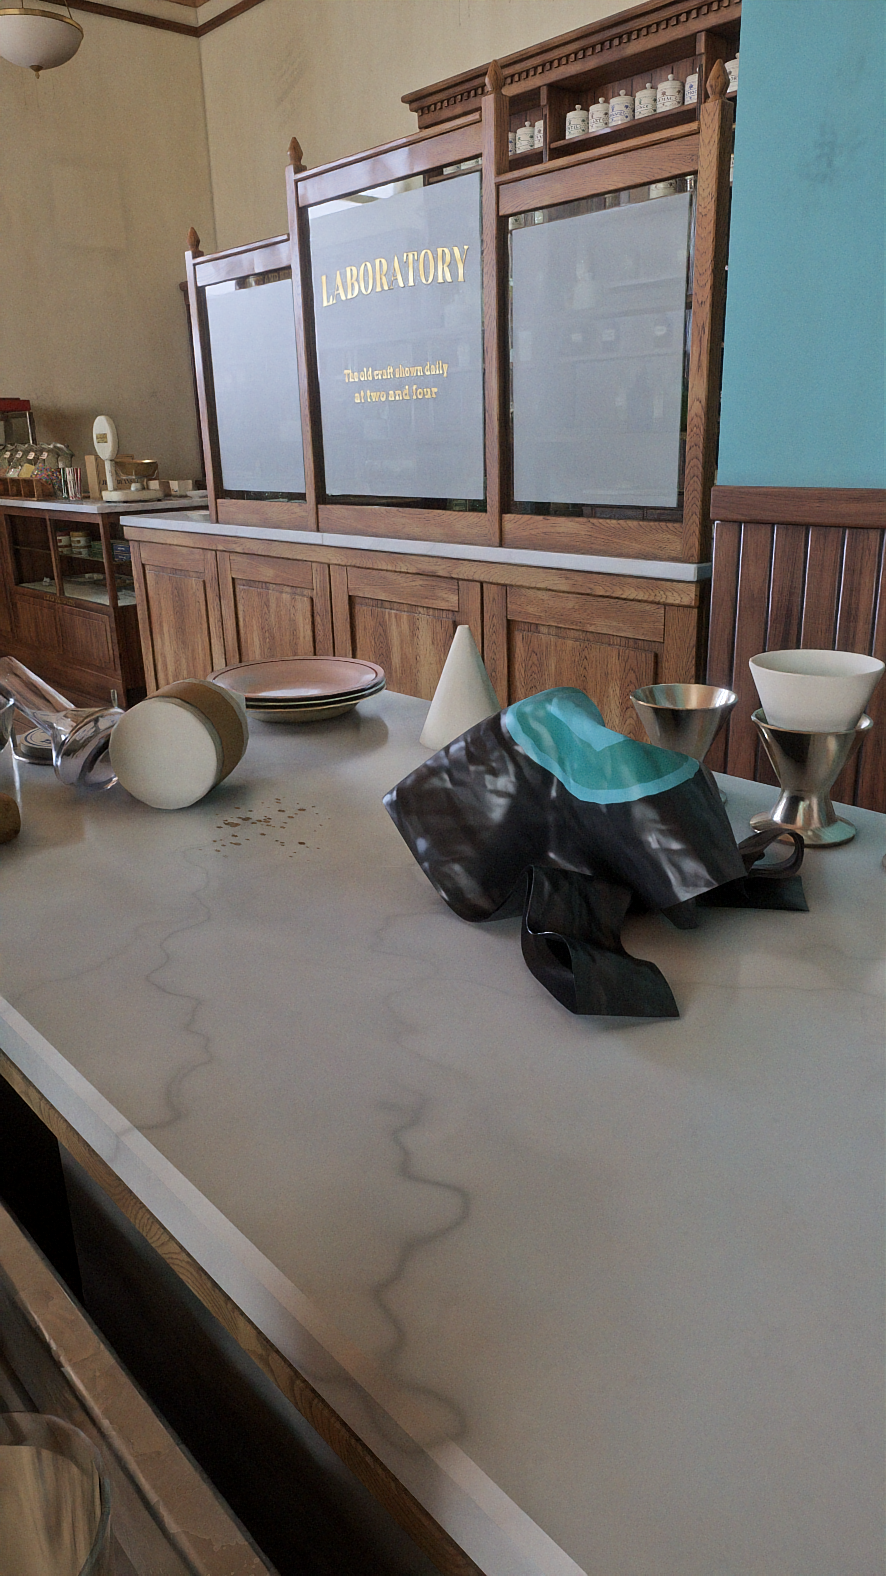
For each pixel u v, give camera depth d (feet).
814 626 5.915
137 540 11.759
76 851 2.176
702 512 6.312
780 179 5.496
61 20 15.233
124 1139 1.296
